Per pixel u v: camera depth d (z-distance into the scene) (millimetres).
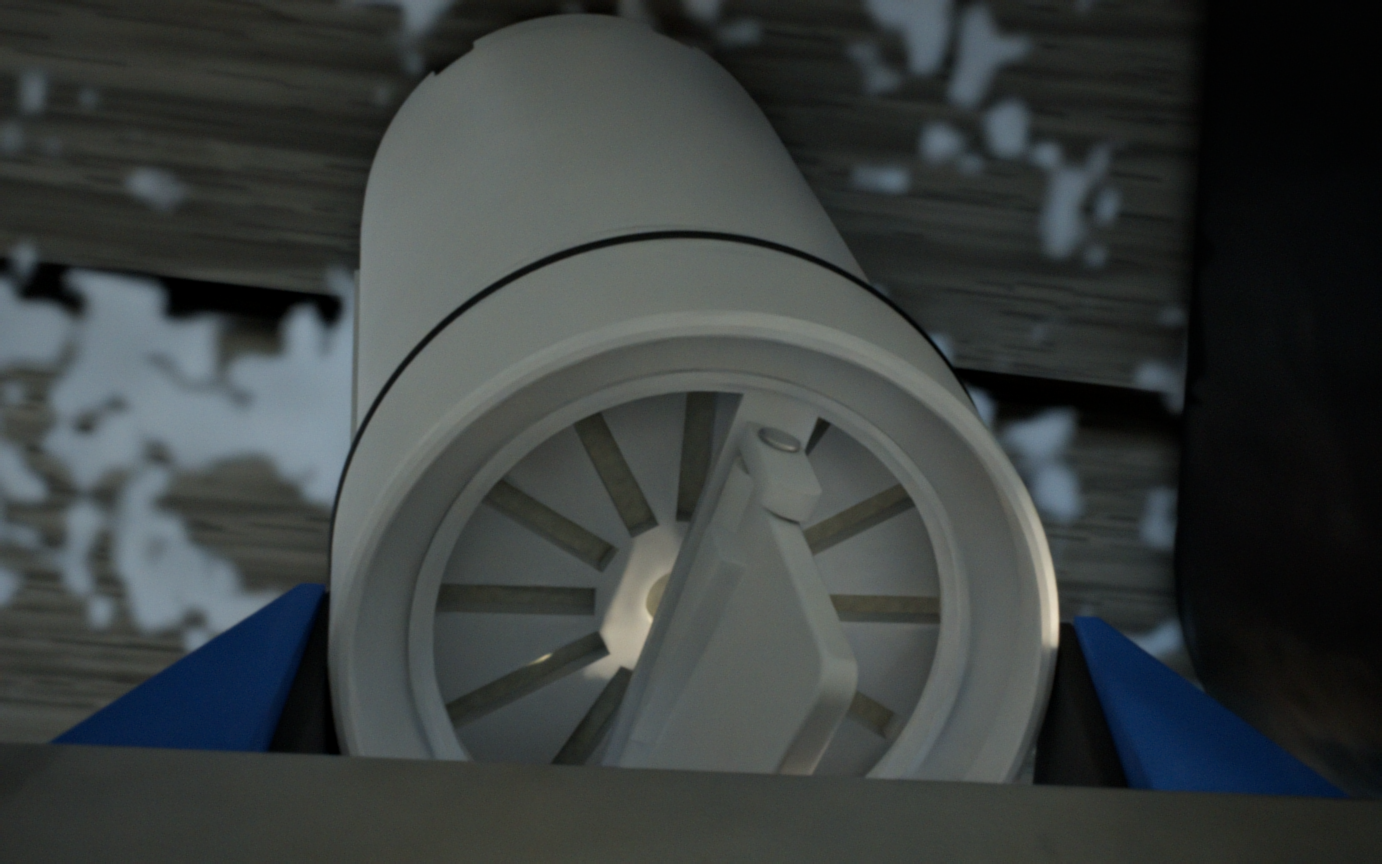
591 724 194
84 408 286
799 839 122
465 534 185
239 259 282
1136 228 296
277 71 275
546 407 176
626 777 127
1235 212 286
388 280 224
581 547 189
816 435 187
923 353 182
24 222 278
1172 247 297
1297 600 291
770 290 176
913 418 180
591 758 193
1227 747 164
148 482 290
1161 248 297
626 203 202
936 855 121
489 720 191
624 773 128
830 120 286
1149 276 298
